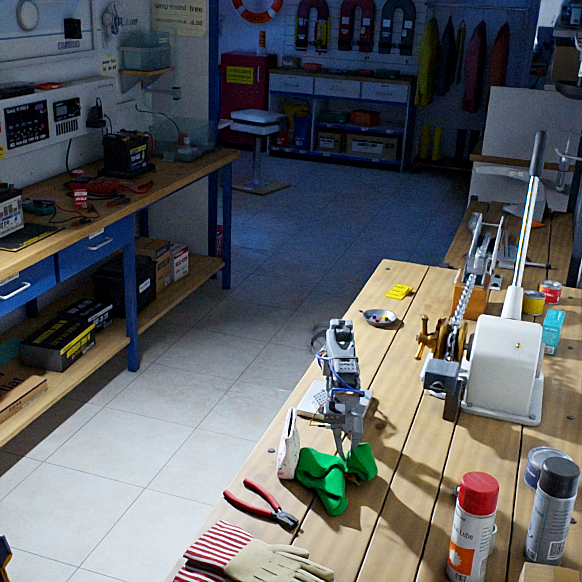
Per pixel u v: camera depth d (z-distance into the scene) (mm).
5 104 3151
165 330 4174
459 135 7555
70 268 3042
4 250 2745
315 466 1614
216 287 4768
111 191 3470
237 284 4829
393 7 7516
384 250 5552
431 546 1430
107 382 3628
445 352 1932
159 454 3112
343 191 7012
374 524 1483
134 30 4198
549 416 1880
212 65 4392
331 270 5131
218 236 4975
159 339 4070
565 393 1990
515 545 1444
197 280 4366
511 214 4106
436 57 7505
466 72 7112
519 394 1842
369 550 1413
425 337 1968
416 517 1505
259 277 4956
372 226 6071
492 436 1786
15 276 2718
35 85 3426
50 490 2870
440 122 7963
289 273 5044
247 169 7618
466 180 7603
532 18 7344
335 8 7864
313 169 7744
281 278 4957
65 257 2996
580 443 1776
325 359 1628
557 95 4184
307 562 1331
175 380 3675
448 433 1789
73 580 2458
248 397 3559
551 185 4361
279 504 1523
